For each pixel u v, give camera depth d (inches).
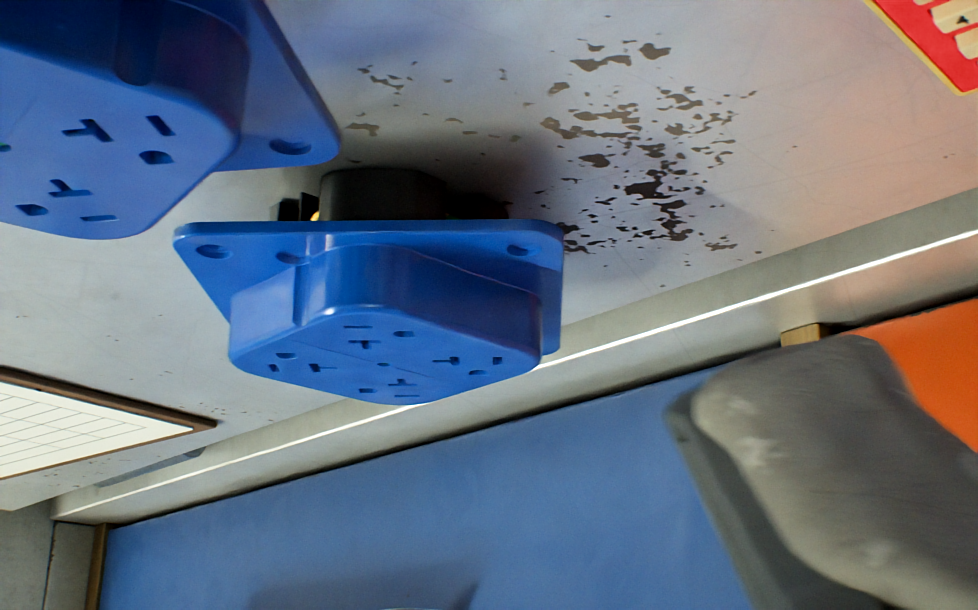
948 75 10.05
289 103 9.99
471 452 23.58
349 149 13.18
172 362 20.48
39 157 9.28
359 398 15.59
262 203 14.49
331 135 10.52
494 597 22.07
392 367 14.32
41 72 8.11
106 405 22.49
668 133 12.79
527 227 12.48
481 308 13.40
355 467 26.36
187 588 30.46
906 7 9.14
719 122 12.56
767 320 18.31
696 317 18.35
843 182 13.87
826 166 13.49
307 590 26.53
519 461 22.49
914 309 17.82
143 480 30.76
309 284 13.10
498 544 22.34
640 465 20.25
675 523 19.38
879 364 2.57
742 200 14.33
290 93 9.84
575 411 21.72
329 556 26.24
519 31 10.99
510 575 21.90
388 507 25.12
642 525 19.88
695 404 2.78
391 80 11.81
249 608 28.09
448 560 23.28
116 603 33.14
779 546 2.07
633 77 11.73
